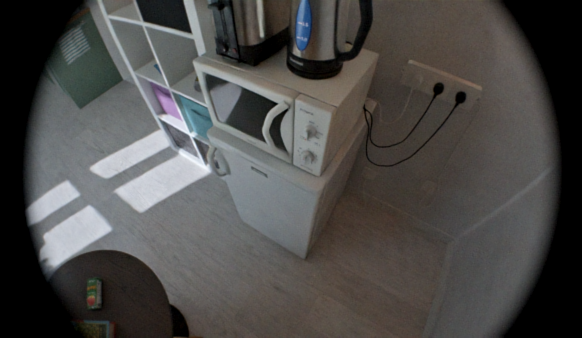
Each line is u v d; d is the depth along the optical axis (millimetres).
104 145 1952
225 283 1338
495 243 994
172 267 1380
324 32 513
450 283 1217
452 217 1316
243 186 1067
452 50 755
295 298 1299
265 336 1183
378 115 1123
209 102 779
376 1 779
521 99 718
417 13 736
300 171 781
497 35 637
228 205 1636
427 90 876
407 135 1112
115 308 766
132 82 2510
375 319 1233
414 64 841
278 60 666
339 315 1248
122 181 1735
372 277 1368
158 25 884
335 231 1537
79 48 1912
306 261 1422
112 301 779
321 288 1332
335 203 1477
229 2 503
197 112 1267
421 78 845
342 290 1326
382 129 1168
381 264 1413
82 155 1884
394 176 1351
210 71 657
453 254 1355
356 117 847
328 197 995
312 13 485
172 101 1412
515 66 662
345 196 1692
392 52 881
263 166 811
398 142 1170
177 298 1278
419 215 1468
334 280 1359
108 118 2161
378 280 1358
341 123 664
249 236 1509
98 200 1631
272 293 1313
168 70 1145
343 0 476
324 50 545
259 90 604
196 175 1780
